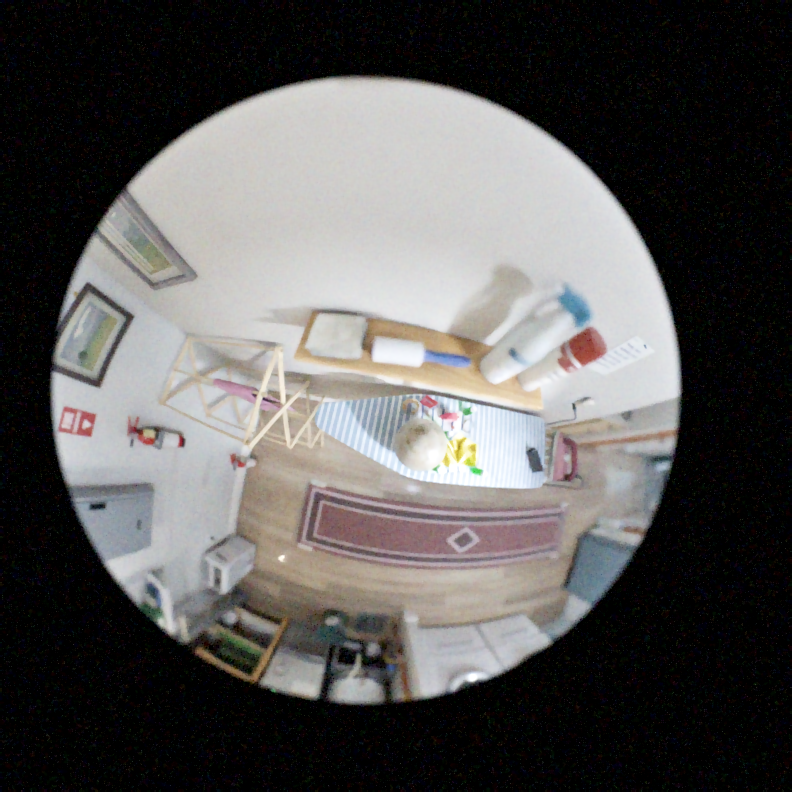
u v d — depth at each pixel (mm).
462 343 409
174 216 163
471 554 1176
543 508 1237
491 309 305
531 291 229
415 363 362
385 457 704
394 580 1144
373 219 203
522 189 101
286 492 1427
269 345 715
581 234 104
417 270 277
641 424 524
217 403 1090
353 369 399
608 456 1296
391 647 776
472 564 1138
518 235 157
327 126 84
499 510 1294
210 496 1025
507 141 60
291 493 1425
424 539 1265
